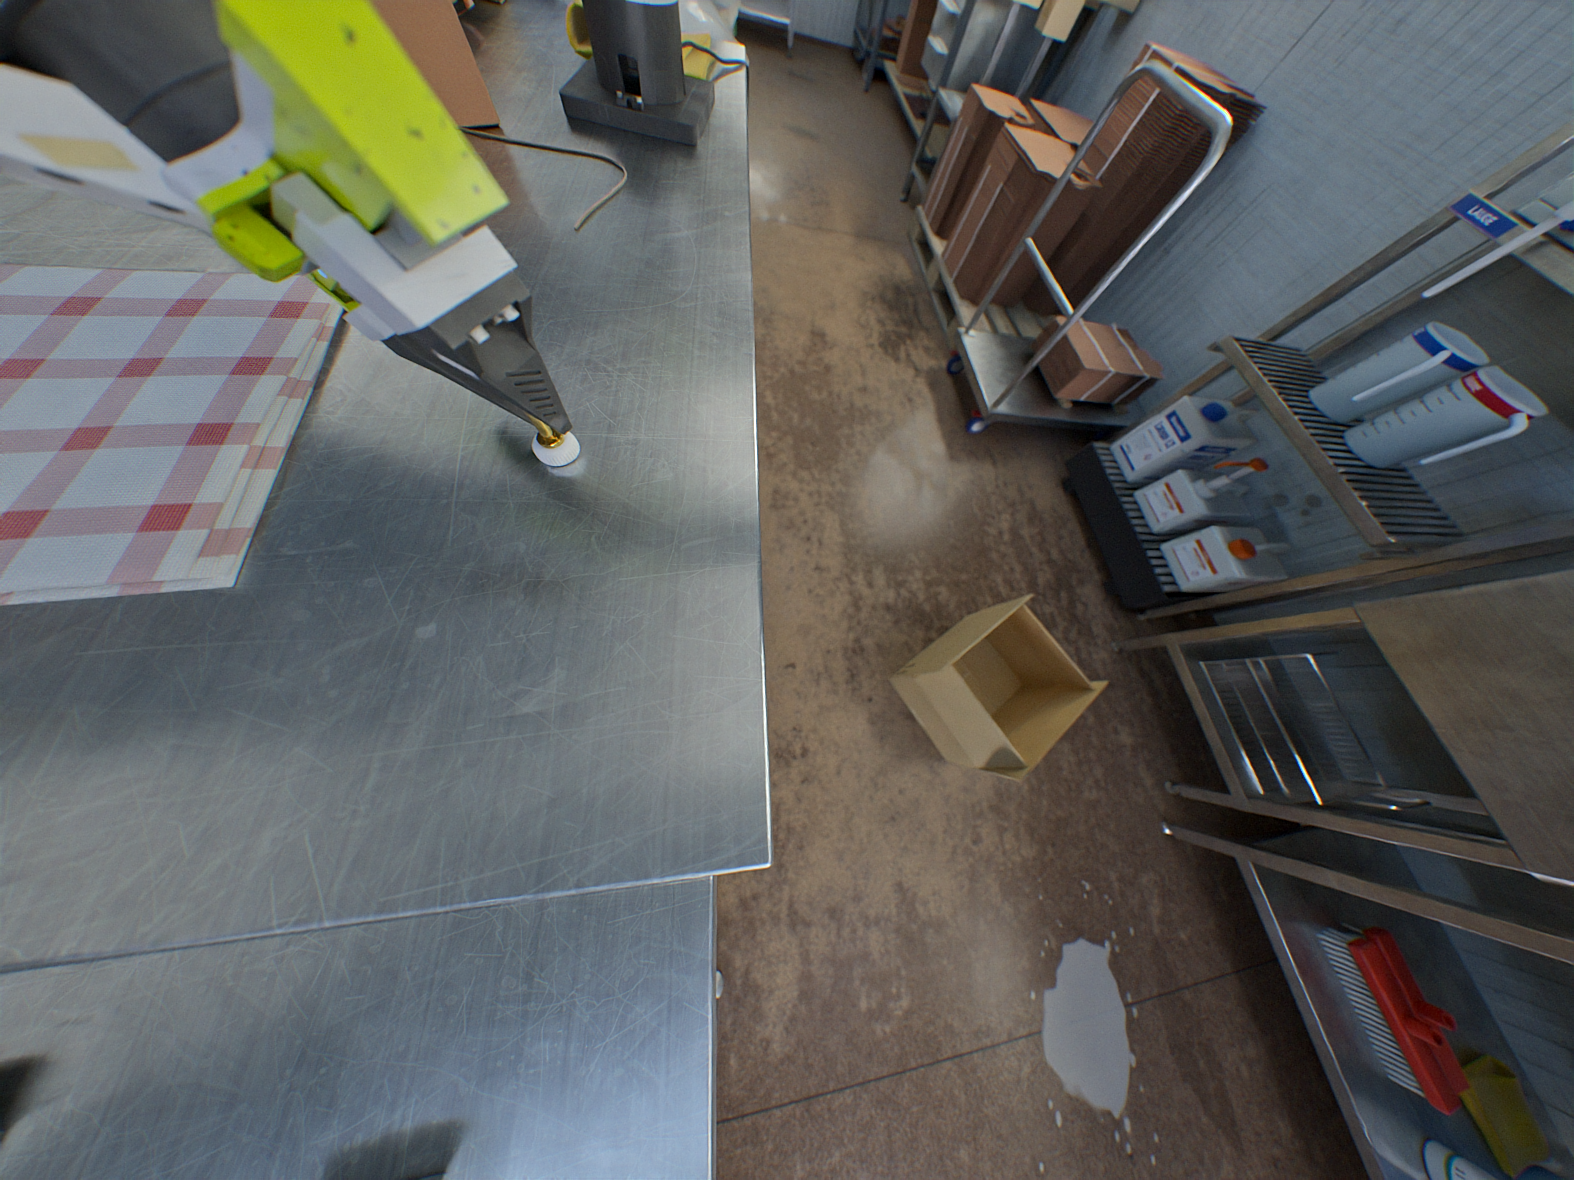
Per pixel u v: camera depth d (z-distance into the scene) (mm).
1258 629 900
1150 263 1541
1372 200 986
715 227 312
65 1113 134
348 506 169
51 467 147
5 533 135
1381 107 965
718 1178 653
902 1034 777
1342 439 835
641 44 319
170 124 78
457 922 175
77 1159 131
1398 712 955
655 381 231
